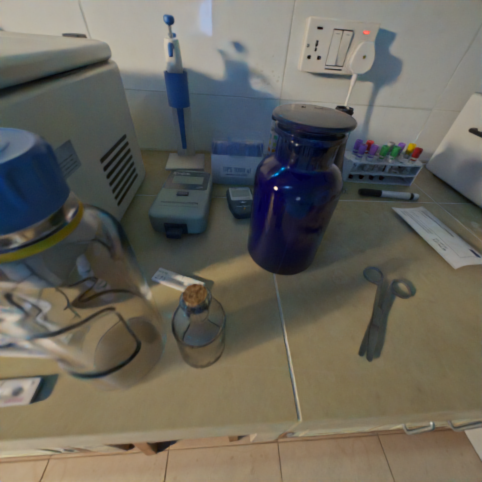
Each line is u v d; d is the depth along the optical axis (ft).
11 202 0.290
